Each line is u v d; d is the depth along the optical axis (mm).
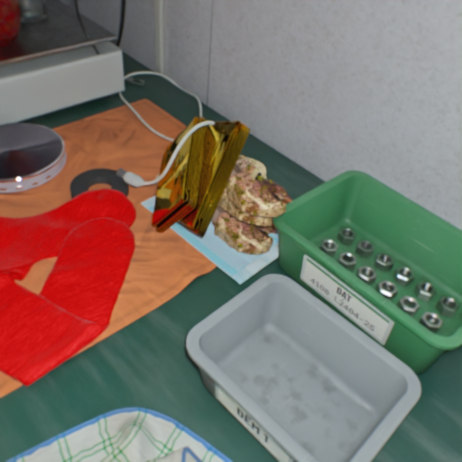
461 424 427
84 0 998
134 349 456
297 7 610
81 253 536
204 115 788
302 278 515
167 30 829
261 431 374
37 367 421
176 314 489
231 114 791
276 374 444
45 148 645
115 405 414
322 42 603
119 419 404
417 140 559
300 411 419
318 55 615
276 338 473
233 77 751
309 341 454
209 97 816
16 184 598
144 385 429
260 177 530
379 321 452
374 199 570
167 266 532
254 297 440
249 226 556
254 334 470
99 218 576
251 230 552
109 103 792
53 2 828
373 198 571
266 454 393
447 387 453
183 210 528
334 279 474
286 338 472
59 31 739
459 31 477
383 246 581
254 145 734
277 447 366
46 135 668
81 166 658
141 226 580
